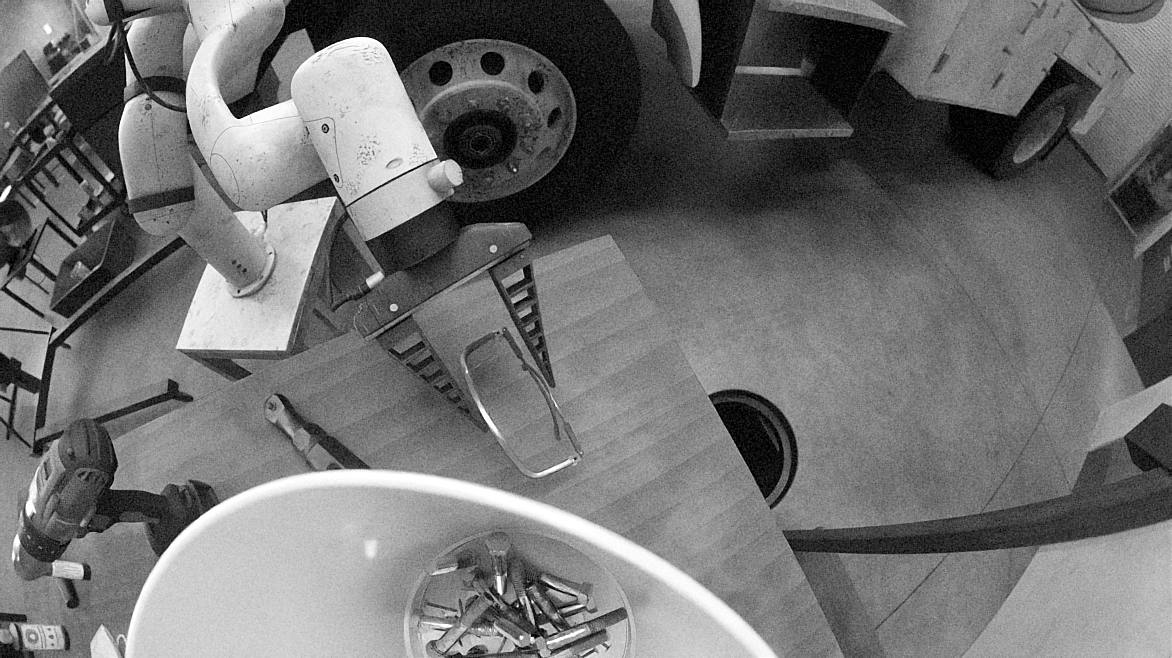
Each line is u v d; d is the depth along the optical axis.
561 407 0.413
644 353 0.442
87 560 0.260
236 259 0.561
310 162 0.257
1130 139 1.885
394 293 0.275
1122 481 0.163
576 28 0.898
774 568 0.332
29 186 1.016
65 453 0.147
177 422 0.380
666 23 1.026
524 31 0.877
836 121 1.326
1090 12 0.999
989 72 1.111
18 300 1.145
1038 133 1.705
